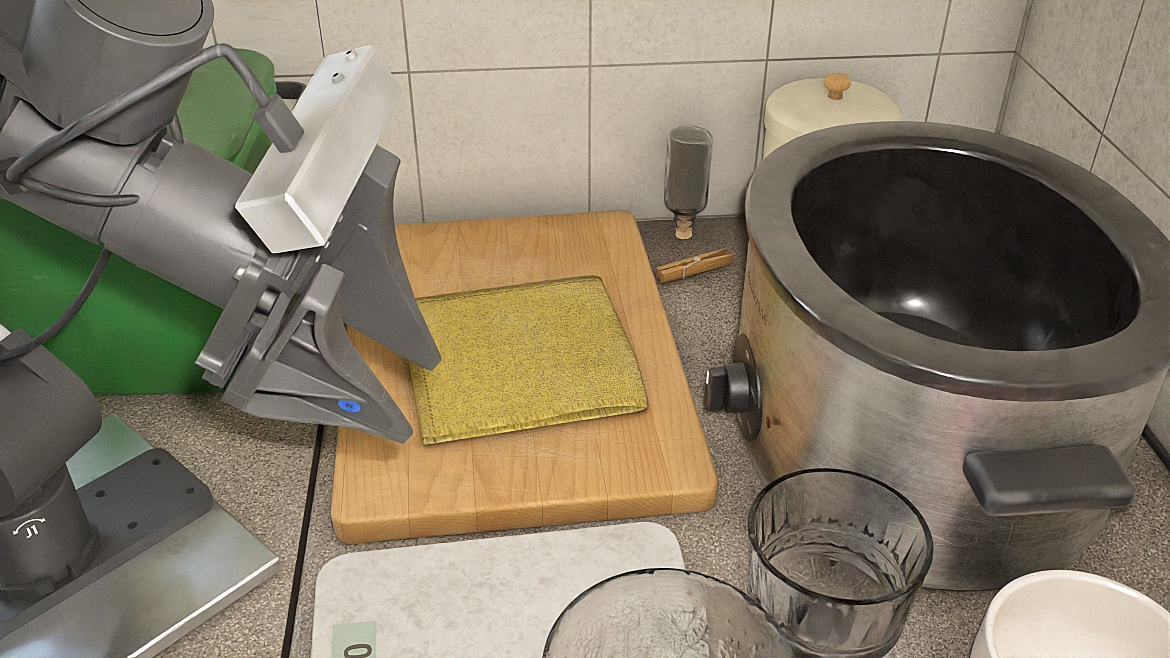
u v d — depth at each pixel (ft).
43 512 1.992
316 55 2.922
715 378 2.317
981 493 1.810
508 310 2.756
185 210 1.423
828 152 2.438
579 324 2.706
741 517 2.327
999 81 3.151
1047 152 2.422
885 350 1.838
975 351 1.835
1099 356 1.825
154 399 2.636
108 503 2.254
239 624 2.096
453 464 2.352
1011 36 3.071
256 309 1.602
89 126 1.173
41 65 1.271
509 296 2.806
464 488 2.293
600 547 2.179
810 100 2.890
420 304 2.776
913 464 1.939
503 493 2.282
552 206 3.261
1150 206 2.497
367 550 2.249
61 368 1.930
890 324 1.897
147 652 2.013
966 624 2.101
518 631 2.013
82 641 2.015
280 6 2.835
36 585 2.043
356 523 2.222
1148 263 2.057
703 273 3.088
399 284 1.654
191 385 2.628
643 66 3.023
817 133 2.495
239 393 1.548
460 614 2.044
